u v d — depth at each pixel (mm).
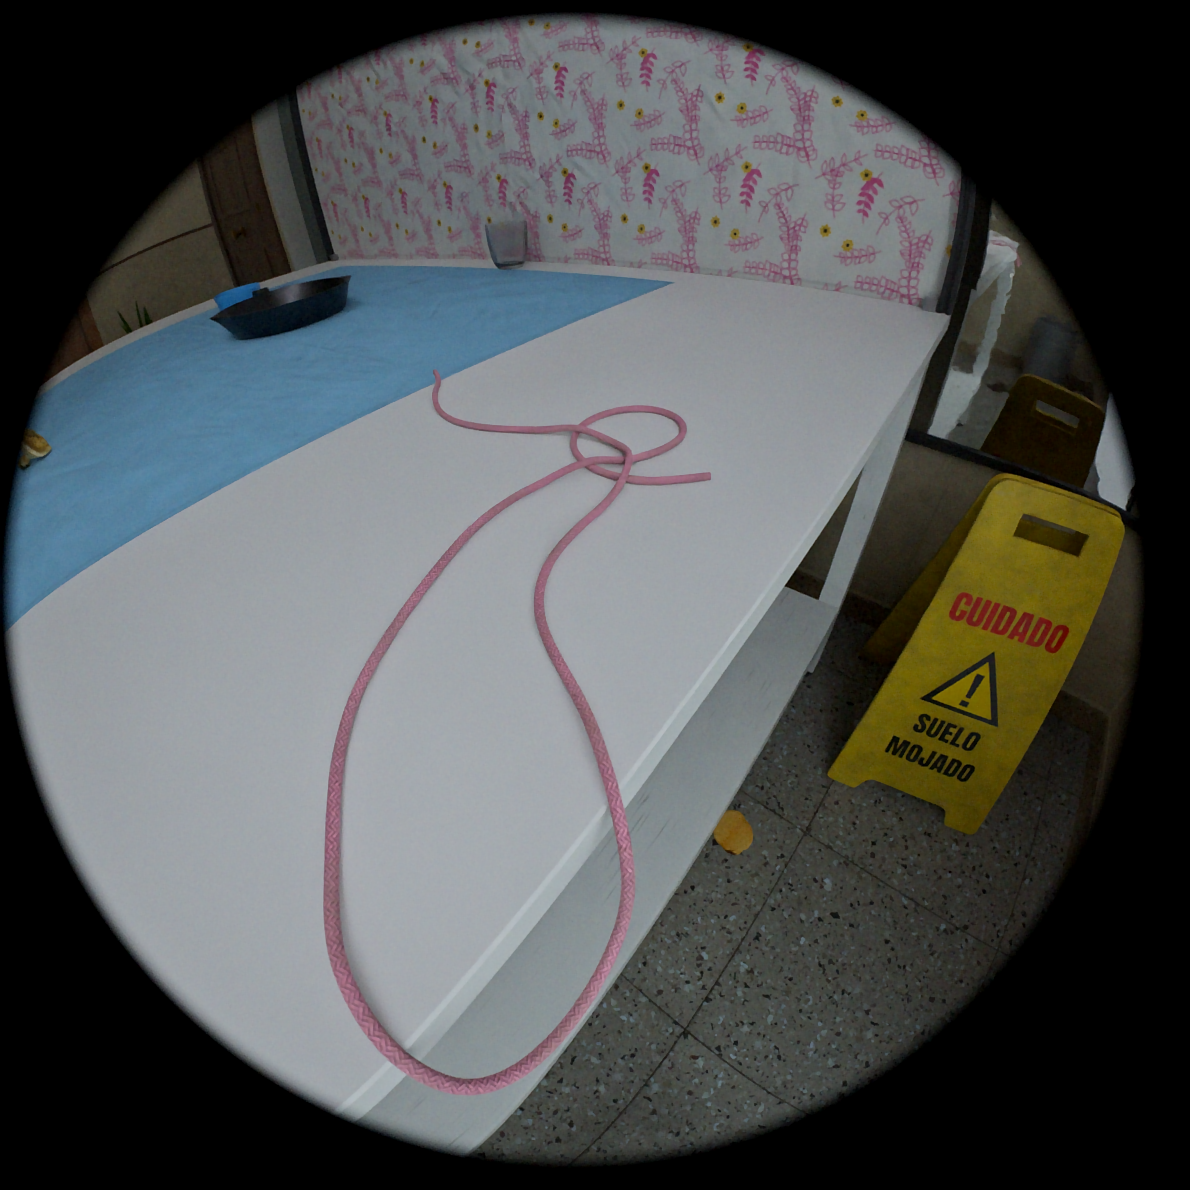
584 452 380
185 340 874
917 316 605
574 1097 628
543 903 172
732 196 714
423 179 1067
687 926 796
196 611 282
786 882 829
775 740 1032
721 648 233
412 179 1086
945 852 825
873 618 1214
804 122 586
